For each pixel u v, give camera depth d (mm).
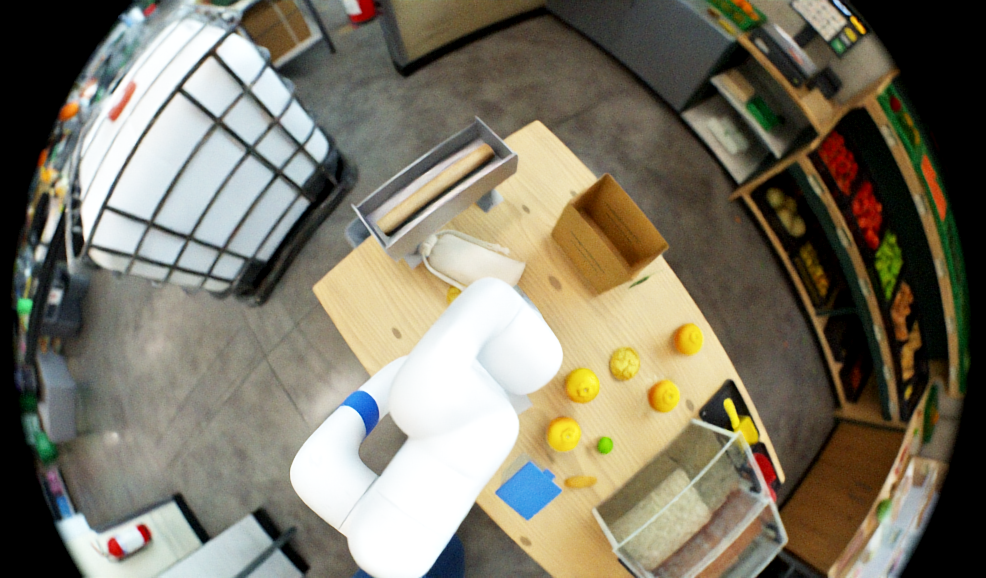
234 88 640
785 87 797
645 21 1184
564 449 653
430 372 245
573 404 724
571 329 735
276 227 1285
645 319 736
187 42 472
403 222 587
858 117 705
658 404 662
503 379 306
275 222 1273
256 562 1054
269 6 1049
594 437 719
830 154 866
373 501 219
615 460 715
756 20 759
